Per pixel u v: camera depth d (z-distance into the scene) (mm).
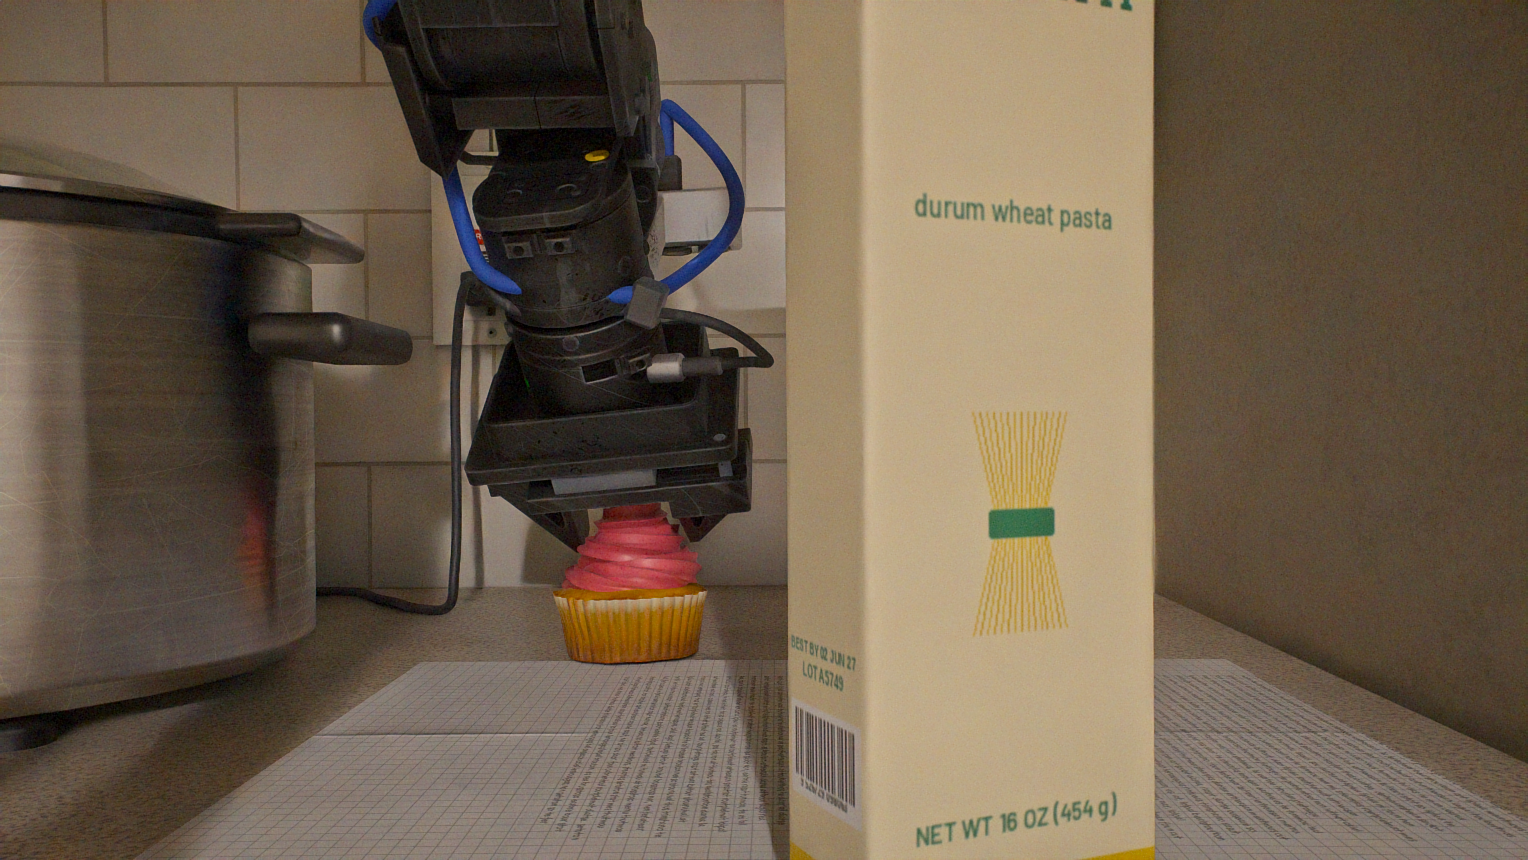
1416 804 324
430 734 399
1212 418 650
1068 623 235
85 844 302
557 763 364
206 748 388
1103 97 237
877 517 218
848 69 221
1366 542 484
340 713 432
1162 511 734
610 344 450
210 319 420
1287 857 285
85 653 388
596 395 461
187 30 743
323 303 745
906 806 221
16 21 744
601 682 475
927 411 221
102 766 370
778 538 744
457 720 417
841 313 224
